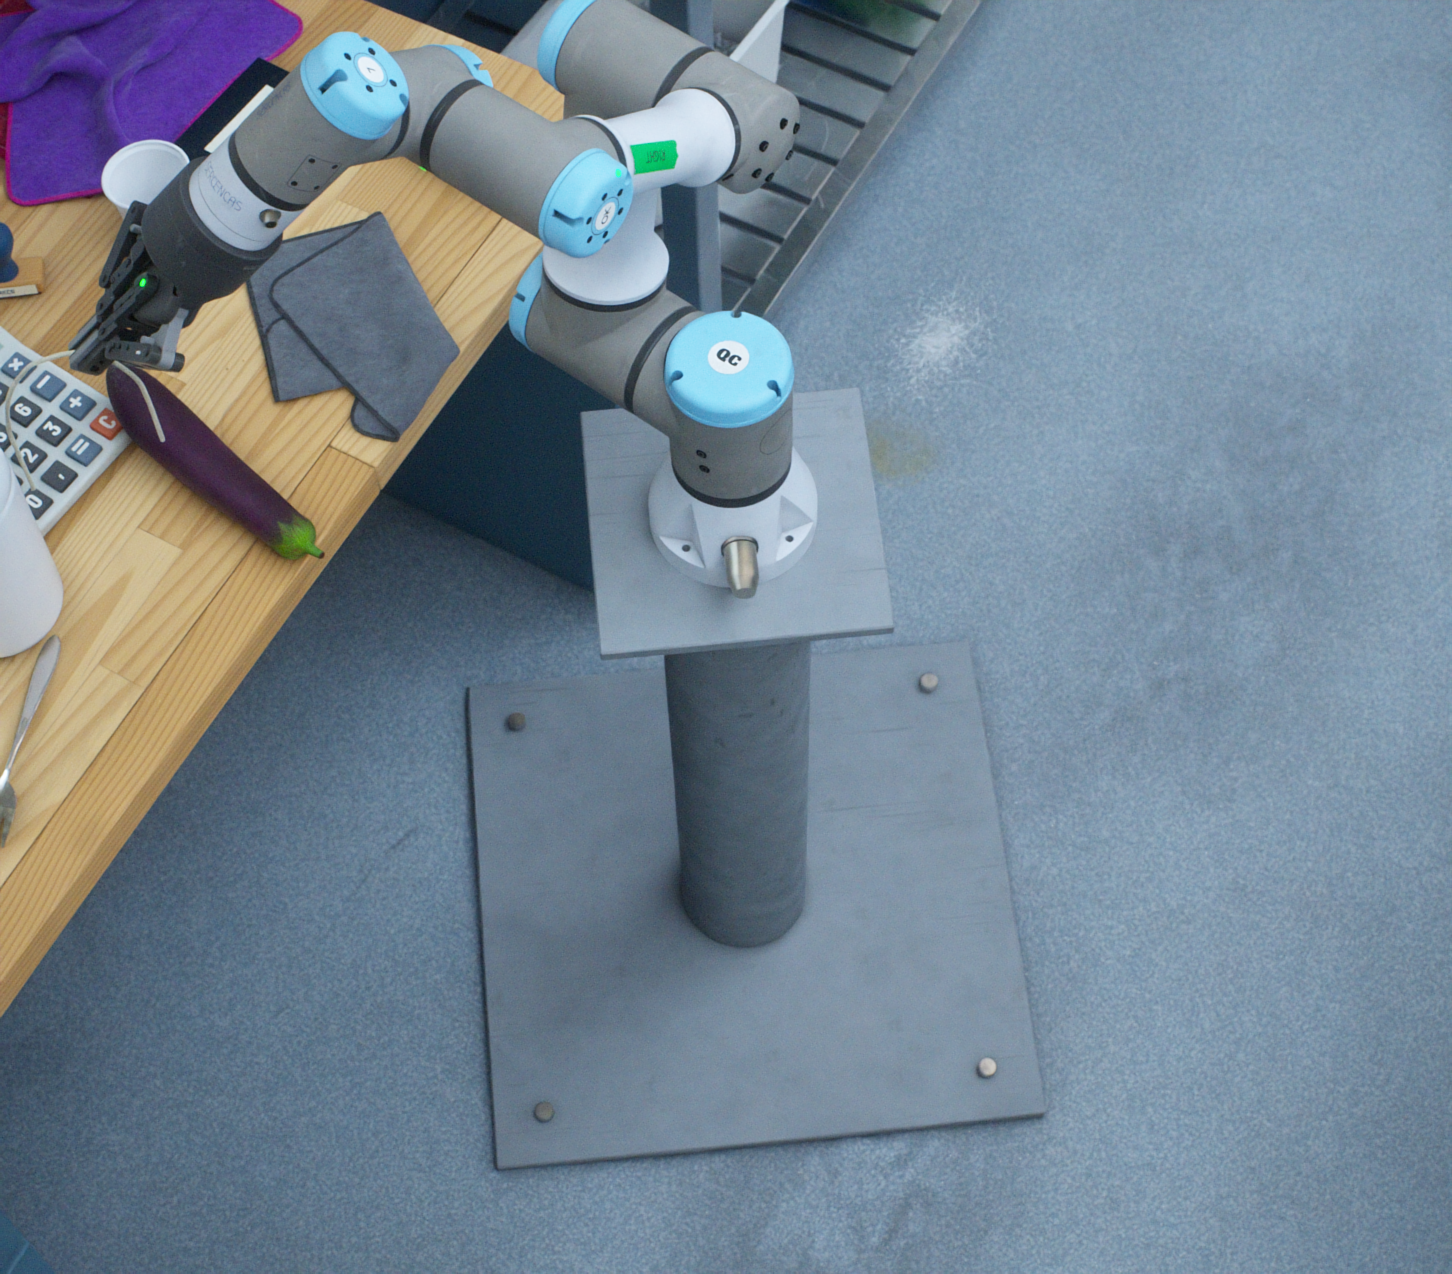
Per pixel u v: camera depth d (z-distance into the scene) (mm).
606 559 1985
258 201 1491
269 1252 2436
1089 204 3058
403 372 1952
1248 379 2929
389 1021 2555
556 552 2763
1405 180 3075
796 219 2771
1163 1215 2444
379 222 2025
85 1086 2522
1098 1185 2461
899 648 2743
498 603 2793
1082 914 2603
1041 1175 2467
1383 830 2644
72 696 1828
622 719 2705
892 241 3032
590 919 2593
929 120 3126
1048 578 2800
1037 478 2865
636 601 1966
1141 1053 2528
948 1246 2433
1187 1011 2549
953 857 2622
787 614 1959
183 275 1528
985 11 3216
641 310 1852
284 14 2151
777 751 2231
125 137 2062
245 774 2694
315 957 2590
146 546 1891
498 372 2513
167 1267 2429
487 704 2716
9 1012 2561
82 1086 2522
